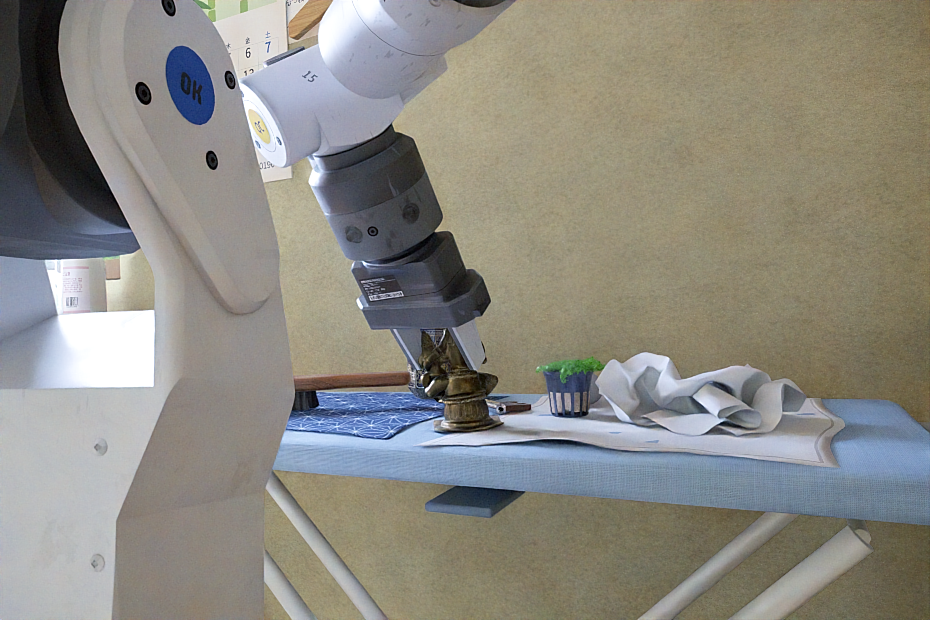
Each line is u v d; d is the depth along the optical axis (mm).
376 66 370
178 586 289
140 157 235
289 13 1082
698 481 429
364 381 749
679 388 553
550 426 590
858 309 734
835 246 743
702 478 429
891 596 724
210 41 272
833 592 749
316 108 443
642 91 835
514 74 911
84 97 222
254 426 324
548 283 893
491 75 926
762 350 778
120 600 257
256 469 342
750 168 781
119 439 259
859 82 731
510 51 913
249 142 297
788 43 761
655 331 832
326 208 497
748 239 783
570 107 877
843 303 741
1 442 272
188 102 256
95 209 247
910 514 379
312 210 1068
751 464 424
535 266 901
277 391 331
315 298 1068
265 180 1099
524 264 908
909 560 716
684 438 509
